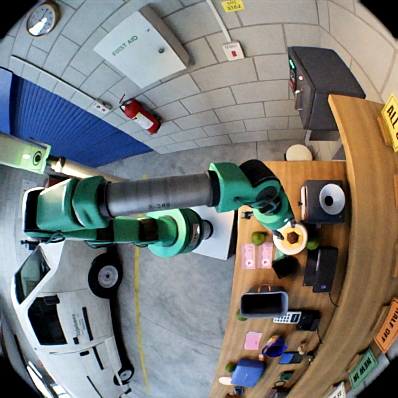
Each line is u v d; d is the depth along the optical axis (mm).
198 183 256
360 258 163
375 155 167
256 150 1698
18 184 2647
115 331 2275
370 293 128
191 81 941
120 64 609
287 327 539
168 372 1577
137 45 499
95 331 1519
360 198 183
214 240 1414
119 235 554
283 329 545
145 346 1883
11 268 2003
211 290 1639
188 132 1683
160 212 958
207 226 1380
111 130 1829
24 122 1148
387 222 140
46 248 1620
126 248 2368
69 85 757
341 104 211
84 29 338
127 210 239
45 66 454
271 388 392
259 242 654
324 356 128
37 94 800
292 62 432
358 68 207
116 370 1483
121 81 890
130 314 2134
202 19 438
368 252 156
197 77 898
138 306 2076
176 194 248
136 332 2018
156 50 550
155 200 242
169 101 1173
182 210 941
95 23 331
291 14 275
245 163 302
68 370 666
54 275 1228
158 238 746
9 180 2300
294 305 561
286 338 519
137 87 981
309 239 557
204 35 549
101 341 1542
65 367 664
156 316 1896
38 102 923
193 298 1713
